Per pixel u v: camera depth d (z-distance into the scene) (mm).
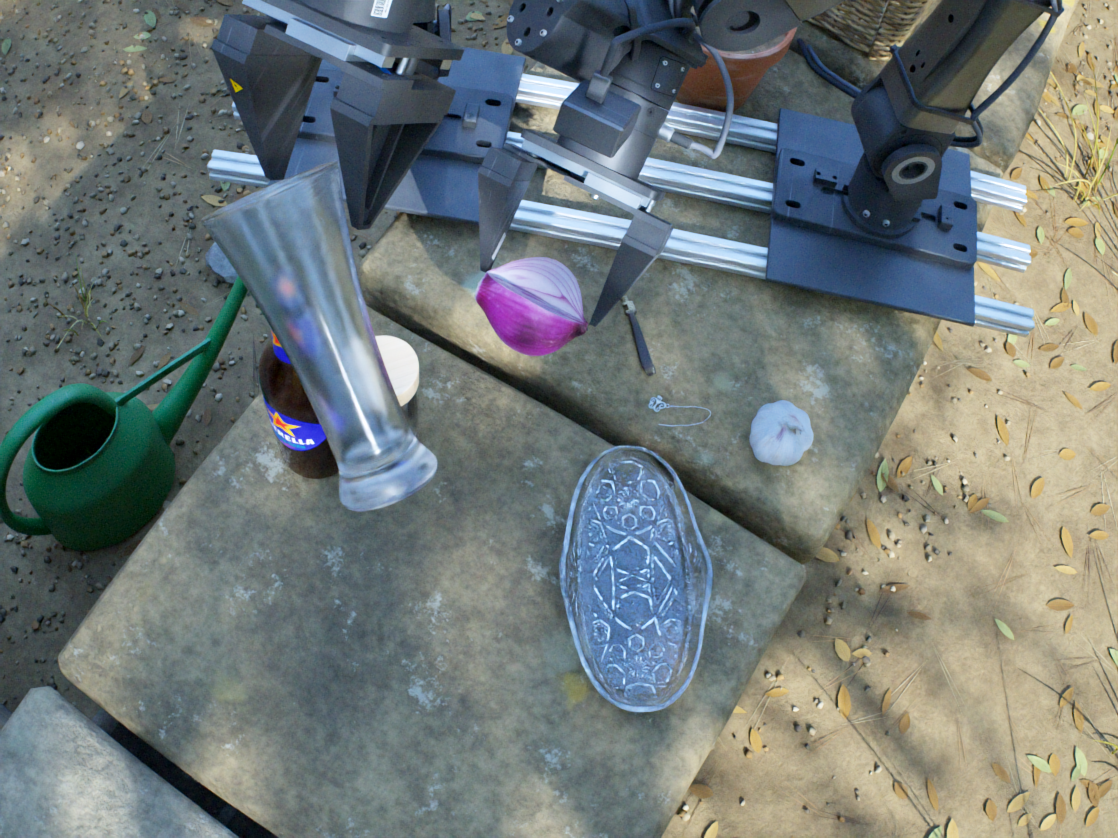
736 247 1023
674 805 850
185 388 1607
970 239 1030
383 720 854
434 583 901
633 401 978
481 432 956
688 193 1061
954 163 1079
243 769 829
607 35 766
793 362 1004
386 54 547
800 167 1047
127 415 1518
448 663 876
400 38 568
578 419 1017
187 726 838
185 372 1607
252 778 827
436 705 862
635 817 837
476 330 997
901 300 1008
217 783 825
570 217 1026
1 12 2042
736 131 1079
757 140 1090
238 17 588
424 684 868
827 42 1167
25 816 794
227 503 914
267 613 881
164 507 1655
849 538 1718
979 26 795
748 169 1087
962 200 1049
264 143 635
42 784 806
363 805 826
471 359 1036
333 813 822
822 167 1049
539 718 864
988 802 1562
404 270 1013
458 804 832
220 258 1801
